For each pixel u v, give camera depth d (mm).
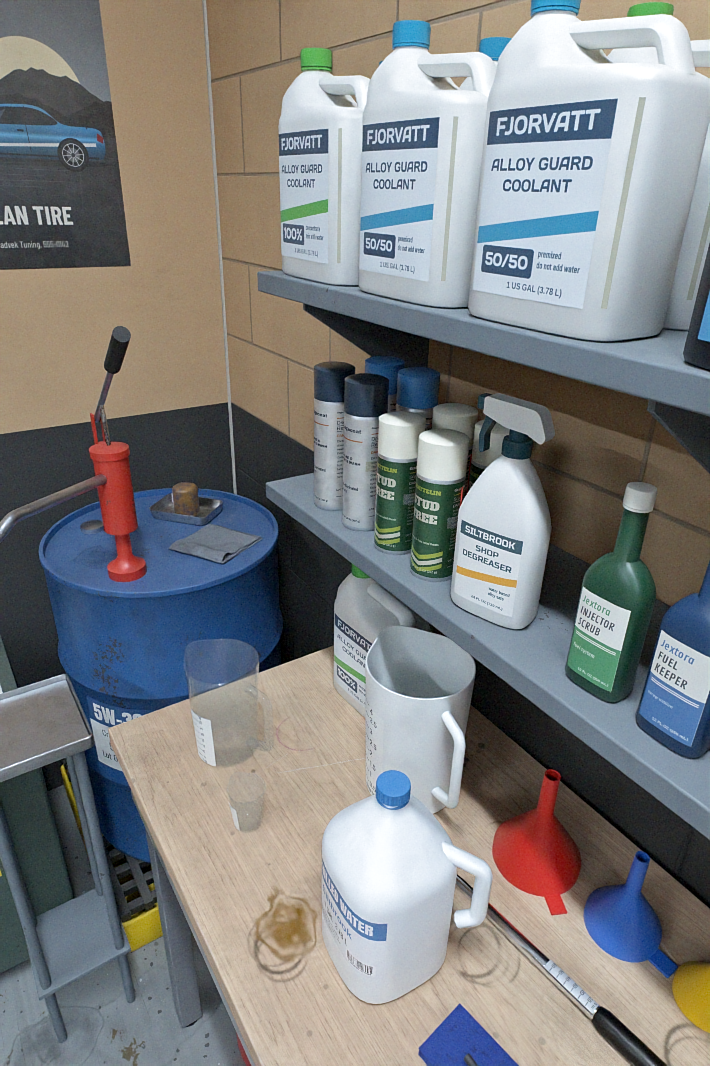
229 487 2167
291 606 2021
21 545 1873
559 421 1010
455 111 675
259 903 948
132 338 1821
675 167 555
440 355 1199
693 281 646
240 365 1926
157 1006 1658
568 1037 808
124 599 1464
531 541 767
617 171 544
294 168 928
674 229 585
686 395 520
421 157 717
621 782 1073
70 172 1595
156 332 1850
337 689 1342
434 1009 831
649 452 895
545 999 845
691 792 608
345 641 1264
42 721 1319
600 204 561
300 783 1142
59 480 1861
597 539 1001
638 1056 771
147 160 1676
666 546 907
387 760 1045
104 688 1590
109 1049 1573
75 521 1786
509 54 607
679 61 525
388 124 748
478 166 702
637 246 568
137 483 1989
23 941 1656
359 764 1183
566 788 1148
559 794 1136
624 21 549
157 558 1619
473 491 800
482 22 961
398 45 757
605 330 595
